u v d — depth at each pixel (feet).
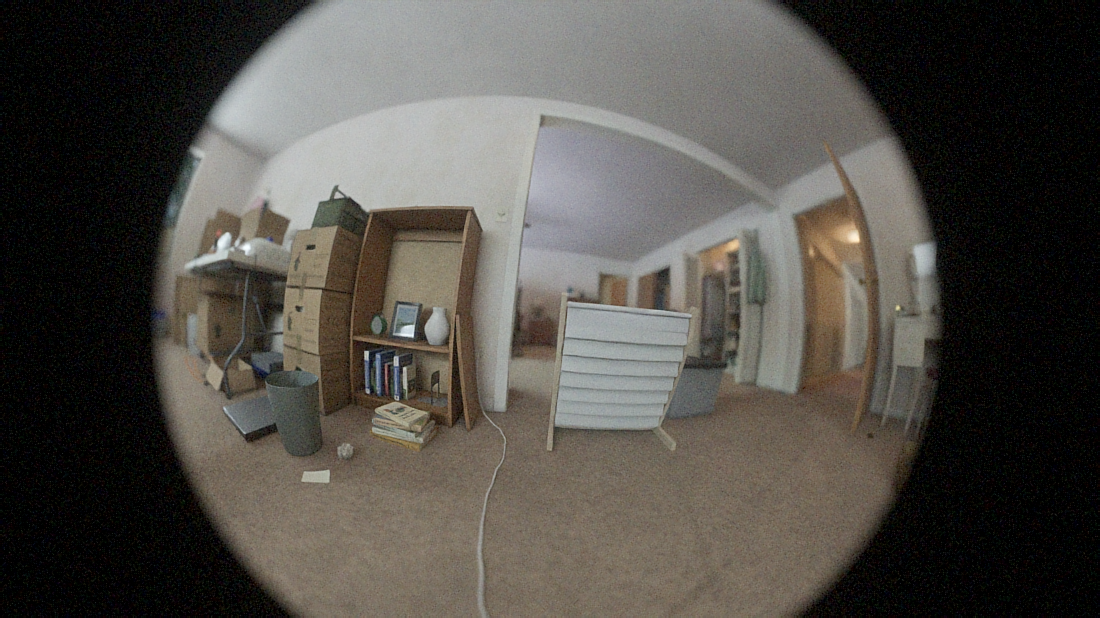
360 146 3.752
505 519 1.462
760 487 1.395
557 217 12.113
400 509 1.253
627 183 8.008
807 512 0.637
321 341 2.268
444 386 3.918
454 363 3.211
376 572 0.539
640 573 0.835
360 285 3.017
